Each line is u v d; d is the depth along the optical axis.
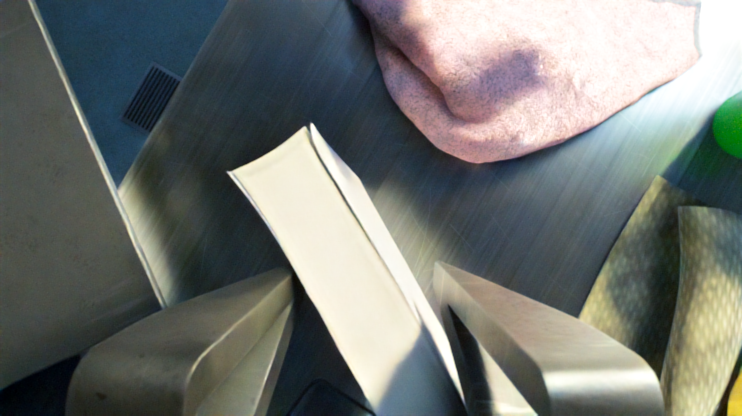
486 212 0.308
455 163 0.309
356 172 0.312
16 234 0.271
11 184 0.272
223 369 0.080
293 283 0.126
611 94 0.287
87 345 0.267
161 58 1.227
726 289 0.254
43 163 0.272
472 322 0.105
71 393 0.066
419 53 0.278
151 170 0.317
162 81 1.220
